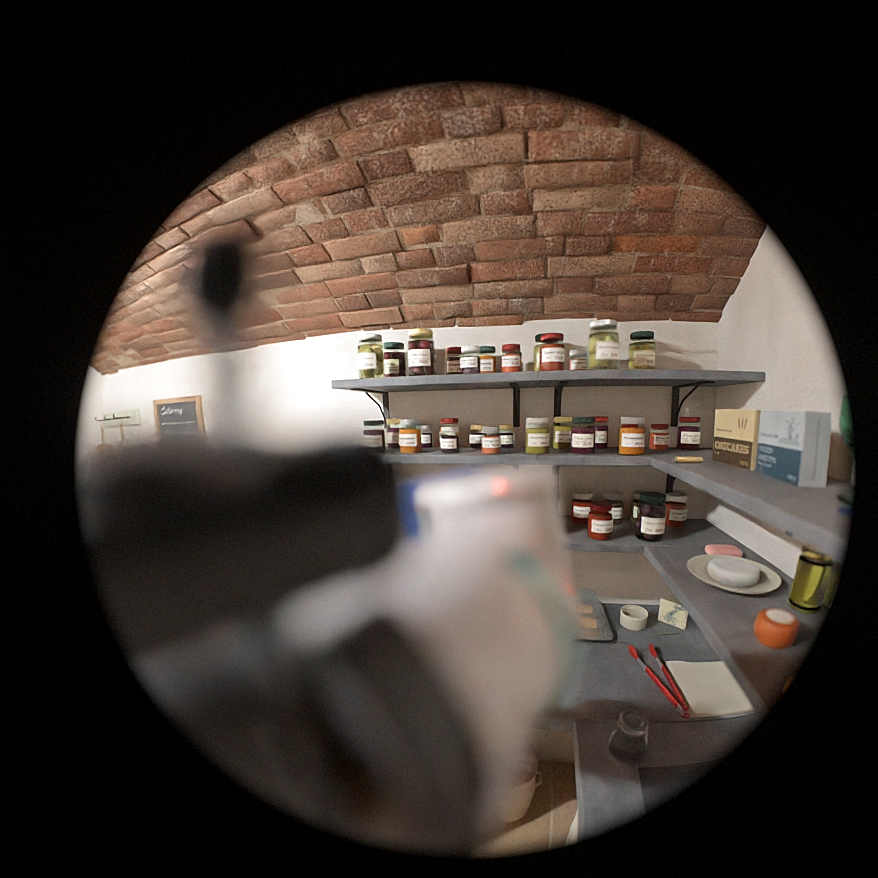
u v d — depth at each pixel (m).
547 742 1.398
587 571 1.234
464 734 0.082
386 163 0.654
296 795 0.053
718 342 1.019
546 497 0.234
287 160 0.623
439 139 0.601
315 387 1.317
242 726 0.058
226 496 0.053
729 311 0.937
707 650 0.925
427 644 0.093
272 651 0.072
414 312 1.138
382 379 0.980
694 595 0.645
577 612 0.155
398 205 0.769
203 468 0.065
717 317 0.991
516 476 0.226
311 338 1.286
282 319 1.200
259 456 0.072
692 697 0.748
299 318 1.197
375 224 0.827
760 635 0.473
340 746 0.109
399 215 0.795
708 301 0.953
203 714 0.060
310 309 1.150
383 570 0.084
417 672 0.085
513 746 0.104
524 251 0.877
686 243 0.790
